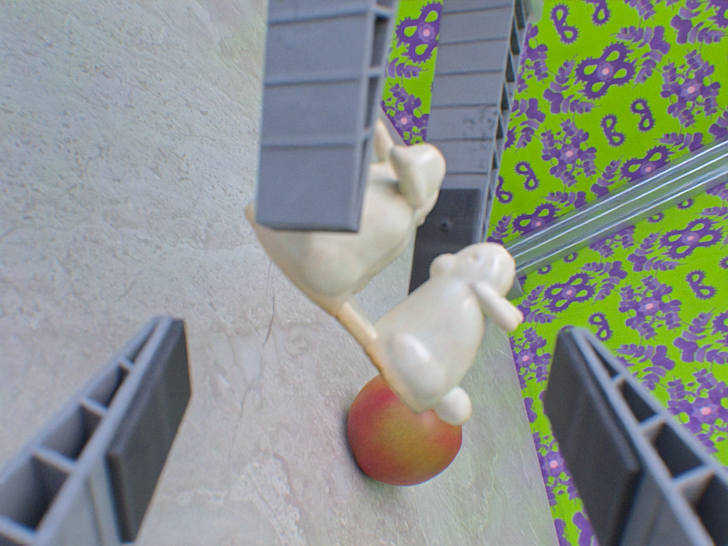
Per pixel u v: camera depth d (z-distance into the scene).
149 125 0.316
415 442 0.317
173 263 0.282
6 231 0.211
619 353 0.728
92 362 0.217
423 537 0.373
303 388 0.331
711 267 0.738
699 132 0.819
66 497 0.068
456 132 0.171
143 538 0.203
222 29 0.458
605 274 0.827
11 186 0.221
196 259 0.299
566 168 0.853
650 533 0.075
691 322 0.702
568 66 0.770
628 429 0.082
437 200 0.167
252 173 0.394
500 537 0.483
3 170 0.221
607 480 0.083
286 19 0.099
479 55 0.174
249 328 0.312
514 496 0.560
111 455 0.076
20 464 0.072
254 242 0.356
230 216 0.345
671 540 0.070
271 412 0.296
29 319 0.203
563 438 0.100
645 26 0.740
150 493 0.088
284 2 0.100
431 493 0.410
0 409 0.181
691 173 0.811
